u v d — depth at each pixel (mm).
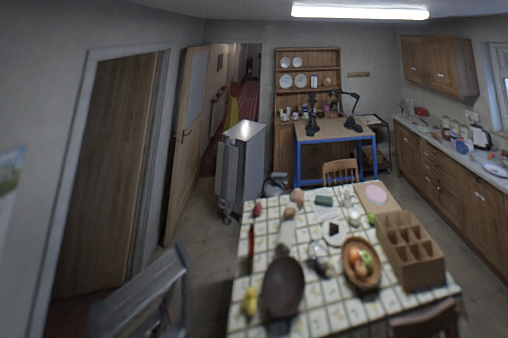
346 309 967
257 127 2575
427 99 3002
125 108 1808
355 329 916
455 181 1971
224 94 4524
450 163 2034
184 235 1986
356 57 3562
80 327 1364
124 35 1369
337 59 3378
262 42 3257
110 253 1606
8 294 786
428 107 2978
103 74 1822
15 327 813
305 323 918
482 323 1395
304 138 2253
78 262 1558
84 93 1066
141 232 1703
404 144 2698
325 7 1467
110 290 1560
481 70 2276
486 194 1697
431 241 1185
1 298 764
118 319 924
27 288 850
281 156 2612
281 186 1901
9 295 789
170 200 1939
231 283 1608
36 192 869
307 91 3235
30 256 856
